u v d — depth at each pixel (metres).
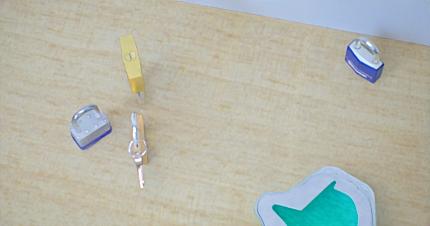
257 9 1.211
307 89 1.188
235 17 1.225
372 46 1.130
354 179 1.086
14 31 1.227
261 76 1.196
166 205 1.143
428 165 1.150
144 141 1.119
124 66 1.206
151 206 1.143
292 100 1.184
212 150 1.165
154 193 1.149
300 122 1.174
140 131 1.146
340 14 1.178
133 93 1.193
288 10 1.197
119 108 1.187
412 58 1.198
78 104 1.191
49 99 1.194
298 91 1.188
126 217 1.139
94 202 1.147
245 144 1.166
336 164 1.154
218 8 1.230
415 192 1.139
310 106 1.180
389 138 1.163
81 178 1.158
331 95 1.184
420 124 1.168
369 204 1.073
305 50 1.206
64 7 1.237
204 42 1.214
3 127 1.183
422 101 1.178
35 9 1.237
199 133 1.173
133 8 1.234
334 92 1.186
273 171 1.153
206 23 1.223
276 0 1.181
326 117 1.175
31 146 1.174
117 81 1.200
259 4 1.199
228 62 1.204
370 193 1.080
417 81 1.187
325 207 1.120
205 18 1.226
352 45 1.164
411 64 1.195
